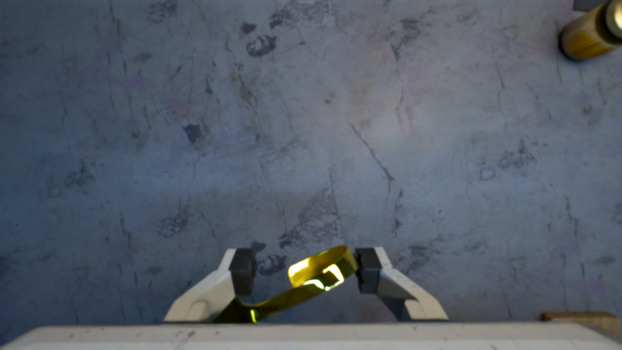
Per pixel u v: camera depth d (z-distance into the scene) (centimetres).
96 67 41.1
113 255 41.4
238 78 39.8
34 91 41.8
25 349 6.5
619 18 29.8
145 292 41.2
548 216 37.6
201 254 40.6
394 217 38.8
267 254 40.0
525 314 37.9
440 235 38.5
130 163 41.0
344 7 38.8
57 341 6.7
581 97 37.1
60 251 41.9
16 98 42.0
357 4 38.6
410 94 38.4
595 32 32.1
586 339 6.6
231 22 39.8
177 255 40.8
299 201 39.6
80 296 41.8
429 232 38.5
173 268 40.9
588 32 32.8
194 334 6.9
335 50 38.9
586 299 37.4
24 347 6.6
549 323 7.2
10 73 42.0
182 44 40.3
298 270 12.7
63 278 42.0
